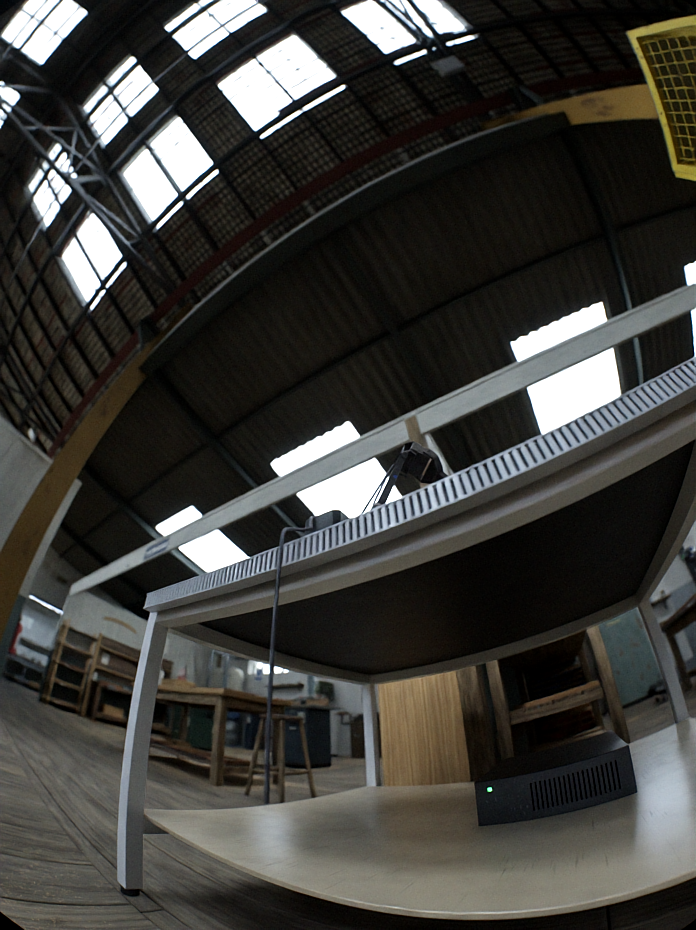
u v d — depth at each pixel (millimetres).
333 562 528
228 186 4681
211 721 4399
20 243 5219
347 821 550
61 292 5927
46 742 1243
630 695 2932
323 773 2707
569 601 860
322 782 2149
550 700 1244
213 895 309
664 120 466
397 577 618
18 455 2579
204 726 4234
